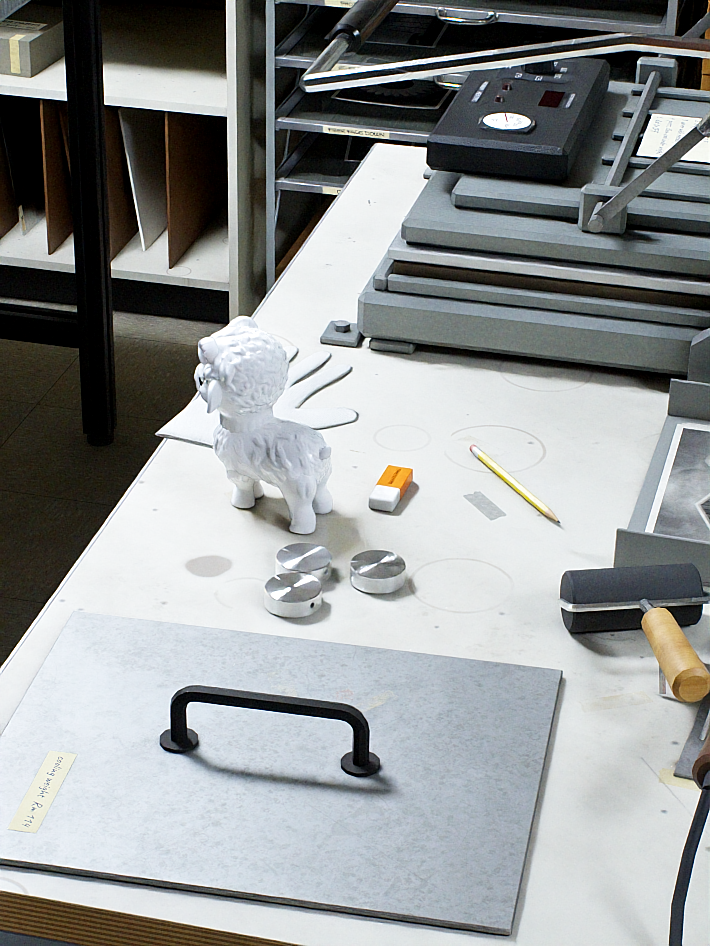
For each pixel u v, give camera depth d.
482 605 1.687
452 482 1.862
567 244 2.022
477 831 1.426
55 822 1.426
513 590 1.707
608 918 1.360
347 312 2.173
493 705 1.555
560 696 1.578
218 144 4.202
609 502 1.836
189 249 4.097
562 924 1.355
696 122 2.229
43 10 4.083
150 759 1.490
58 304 4.124
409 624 1.660
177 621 1.658
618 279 2.017
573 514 1.817
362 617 1.668
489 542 1.773
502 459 1.901
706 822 1.449
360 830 1.425
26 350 3.940
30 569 3.261
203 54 4.089
